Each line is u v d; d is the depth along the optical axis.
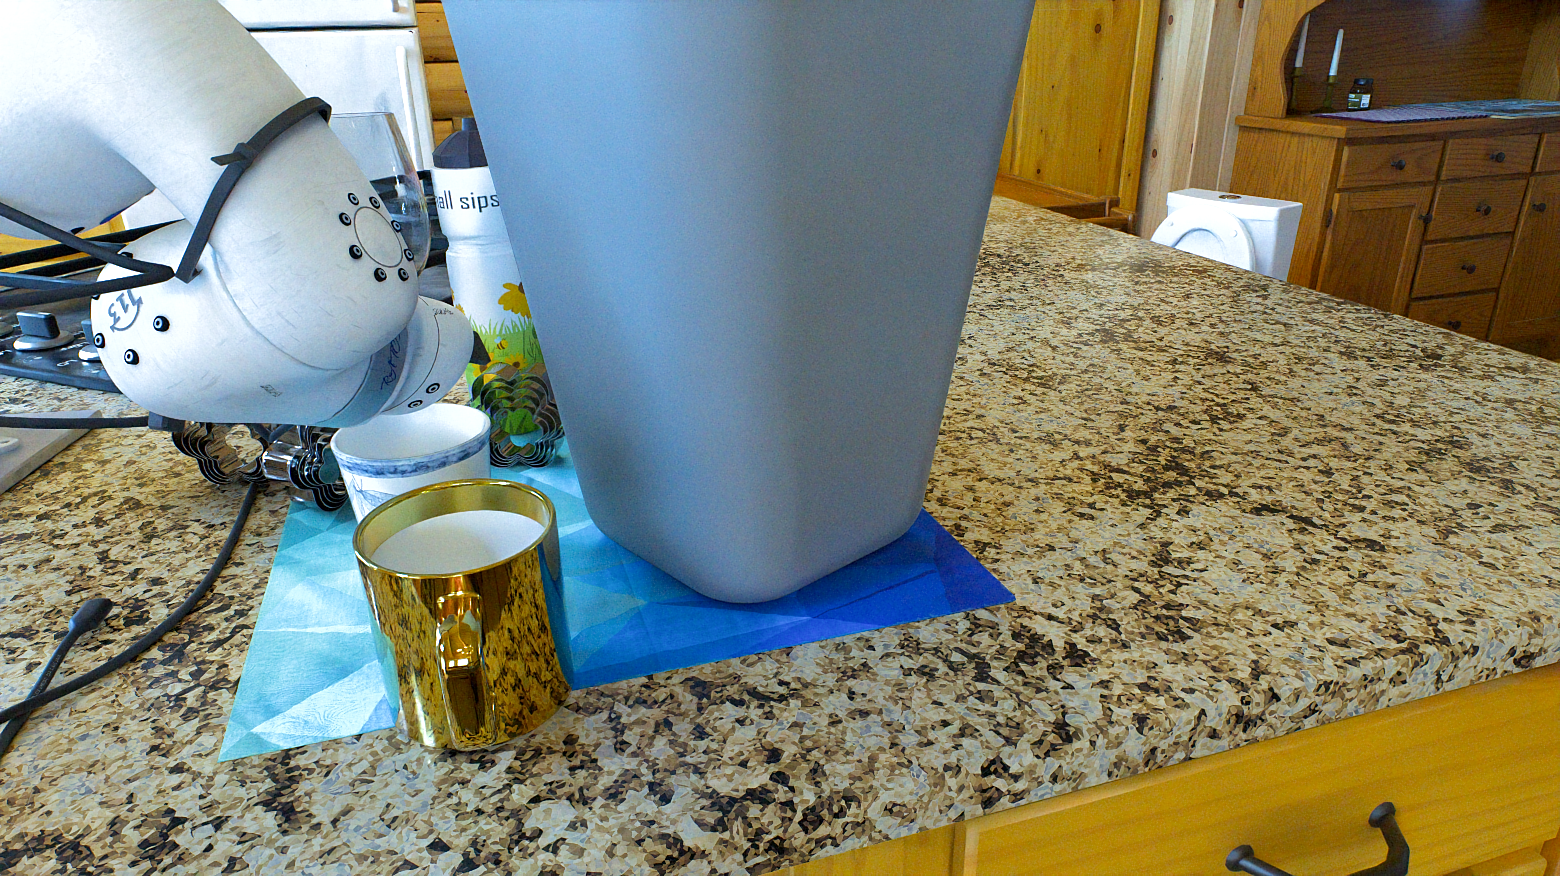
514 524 0.460
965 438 0.727
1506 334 3.499
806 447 0.467
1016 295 1.091
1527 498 0.623
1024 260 1.244
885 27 0.397
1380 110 3.285
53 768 0.419
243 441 0.746
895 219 0.447
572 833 0.380
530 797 0.398
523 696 0.420
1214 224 2.592
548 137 0.440
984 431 0.738
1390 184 3.119
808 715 0.442
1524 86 3.617
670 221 0.400
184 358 0.375
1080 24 3.261
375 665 0.481
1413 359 0.870
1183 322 0.986
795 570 0.500
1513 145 3.187
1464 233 3.262
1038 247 1.311
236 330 0.373
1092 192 3.508
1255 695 0.452
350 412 0.452
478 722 0.377
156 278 0.356
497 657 0.405
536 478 0.674
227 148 0.342
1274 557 0.562
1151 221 3.583
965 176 0.470
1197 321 0.988
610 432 0.507
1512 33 3.540
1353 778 0.537
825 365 0.453
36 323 0.943
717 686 0.462
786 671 0.472
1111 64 3.348
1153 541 0.581
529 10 0.412
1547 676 0.559
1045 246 1.315
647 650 0.487
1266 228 2.546
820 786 0.401
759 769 0.411
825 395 0.462
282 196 0.354
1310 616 0.507
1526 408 0.761
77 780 0.412
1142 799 0.489
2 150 0.337
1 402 0.834
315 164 0.371
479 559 0.470
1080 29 3.268
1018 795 0.424
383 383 0.453
